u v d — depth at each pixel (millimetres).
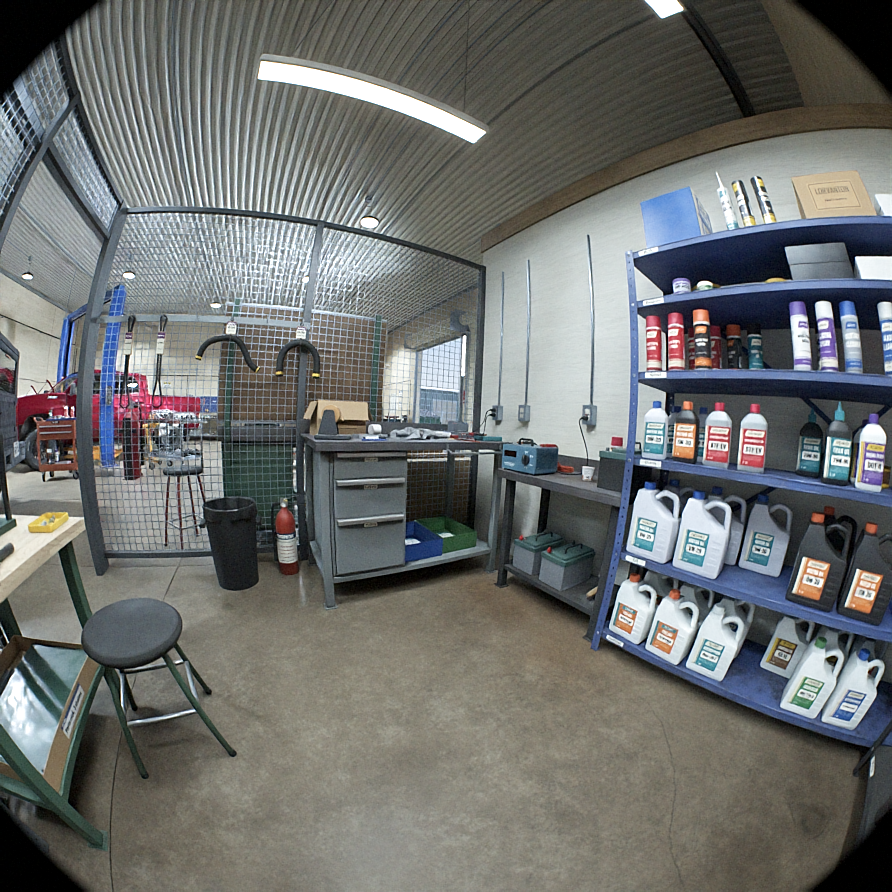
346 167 3902
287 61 642
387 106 1043
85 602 554
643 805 456
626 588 1192
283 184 4042
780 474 756
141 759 400
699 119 1885
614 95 2054
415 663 1201
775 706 534
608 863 302
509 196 4690
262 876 228
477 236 6162
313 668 1087
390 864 354
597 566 1783
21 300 3293
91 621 465
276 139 2941
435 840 439
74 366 7265
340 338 2197
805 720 400
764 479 730
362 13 1165
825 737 318
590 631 1344
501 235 2415
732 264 877
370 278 8563
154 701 646
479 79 2204
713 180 958
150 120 1615
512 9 1130
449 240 6473
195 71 1232
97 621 478
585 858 337
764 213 591
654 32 928
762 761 410
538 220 2052
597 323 1758
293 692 932
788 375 643
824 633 550
